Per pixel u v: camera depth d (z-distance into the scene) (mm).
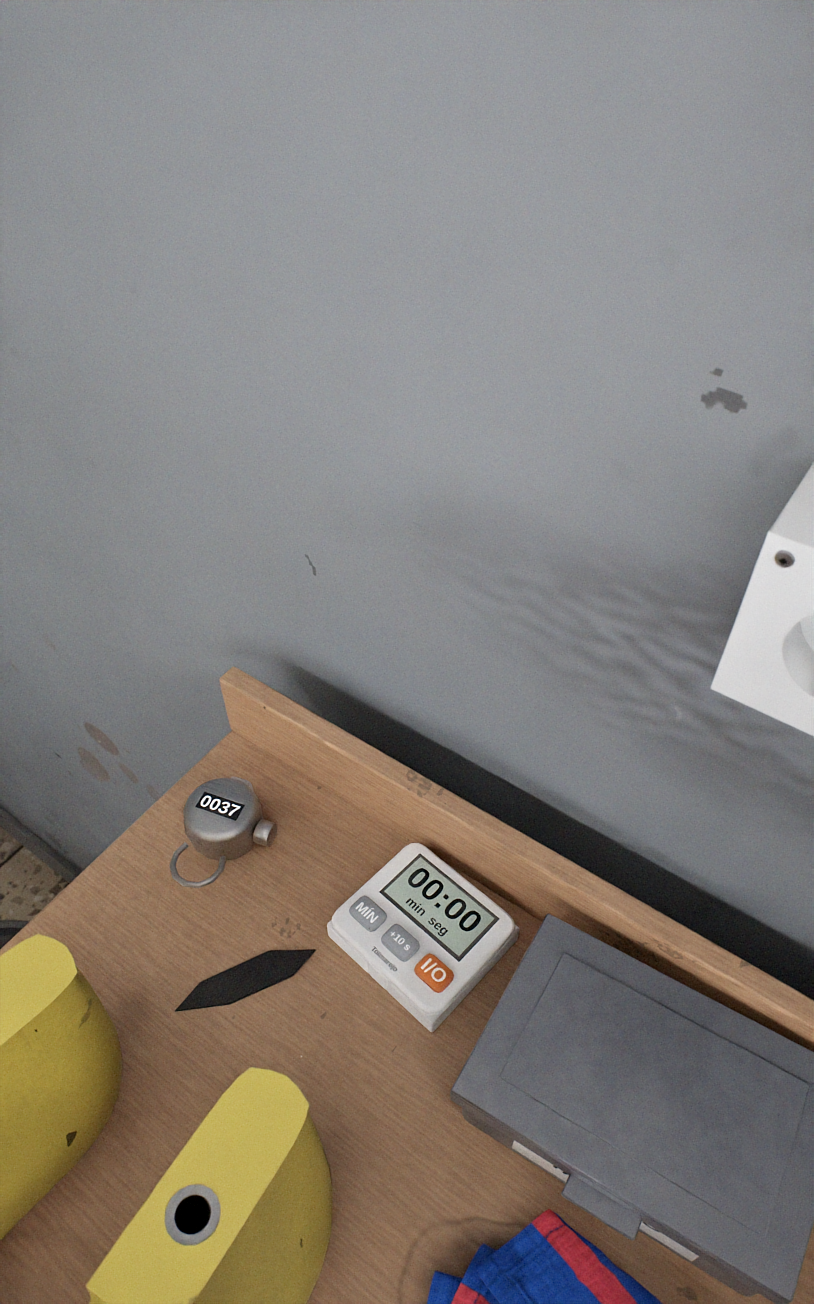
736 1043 387
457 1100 381
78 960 466
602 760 448
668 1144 359
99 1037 372
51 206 445
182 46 337
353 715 575
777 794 388
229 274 398
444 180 306
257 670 618
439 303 339
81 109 390
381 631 498
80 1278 368
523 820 528
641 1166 355
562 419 338
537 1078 379
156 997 451
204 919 481
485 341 337
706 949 411
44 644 858
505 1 258
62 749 1049
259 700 522
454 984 433
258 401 440
